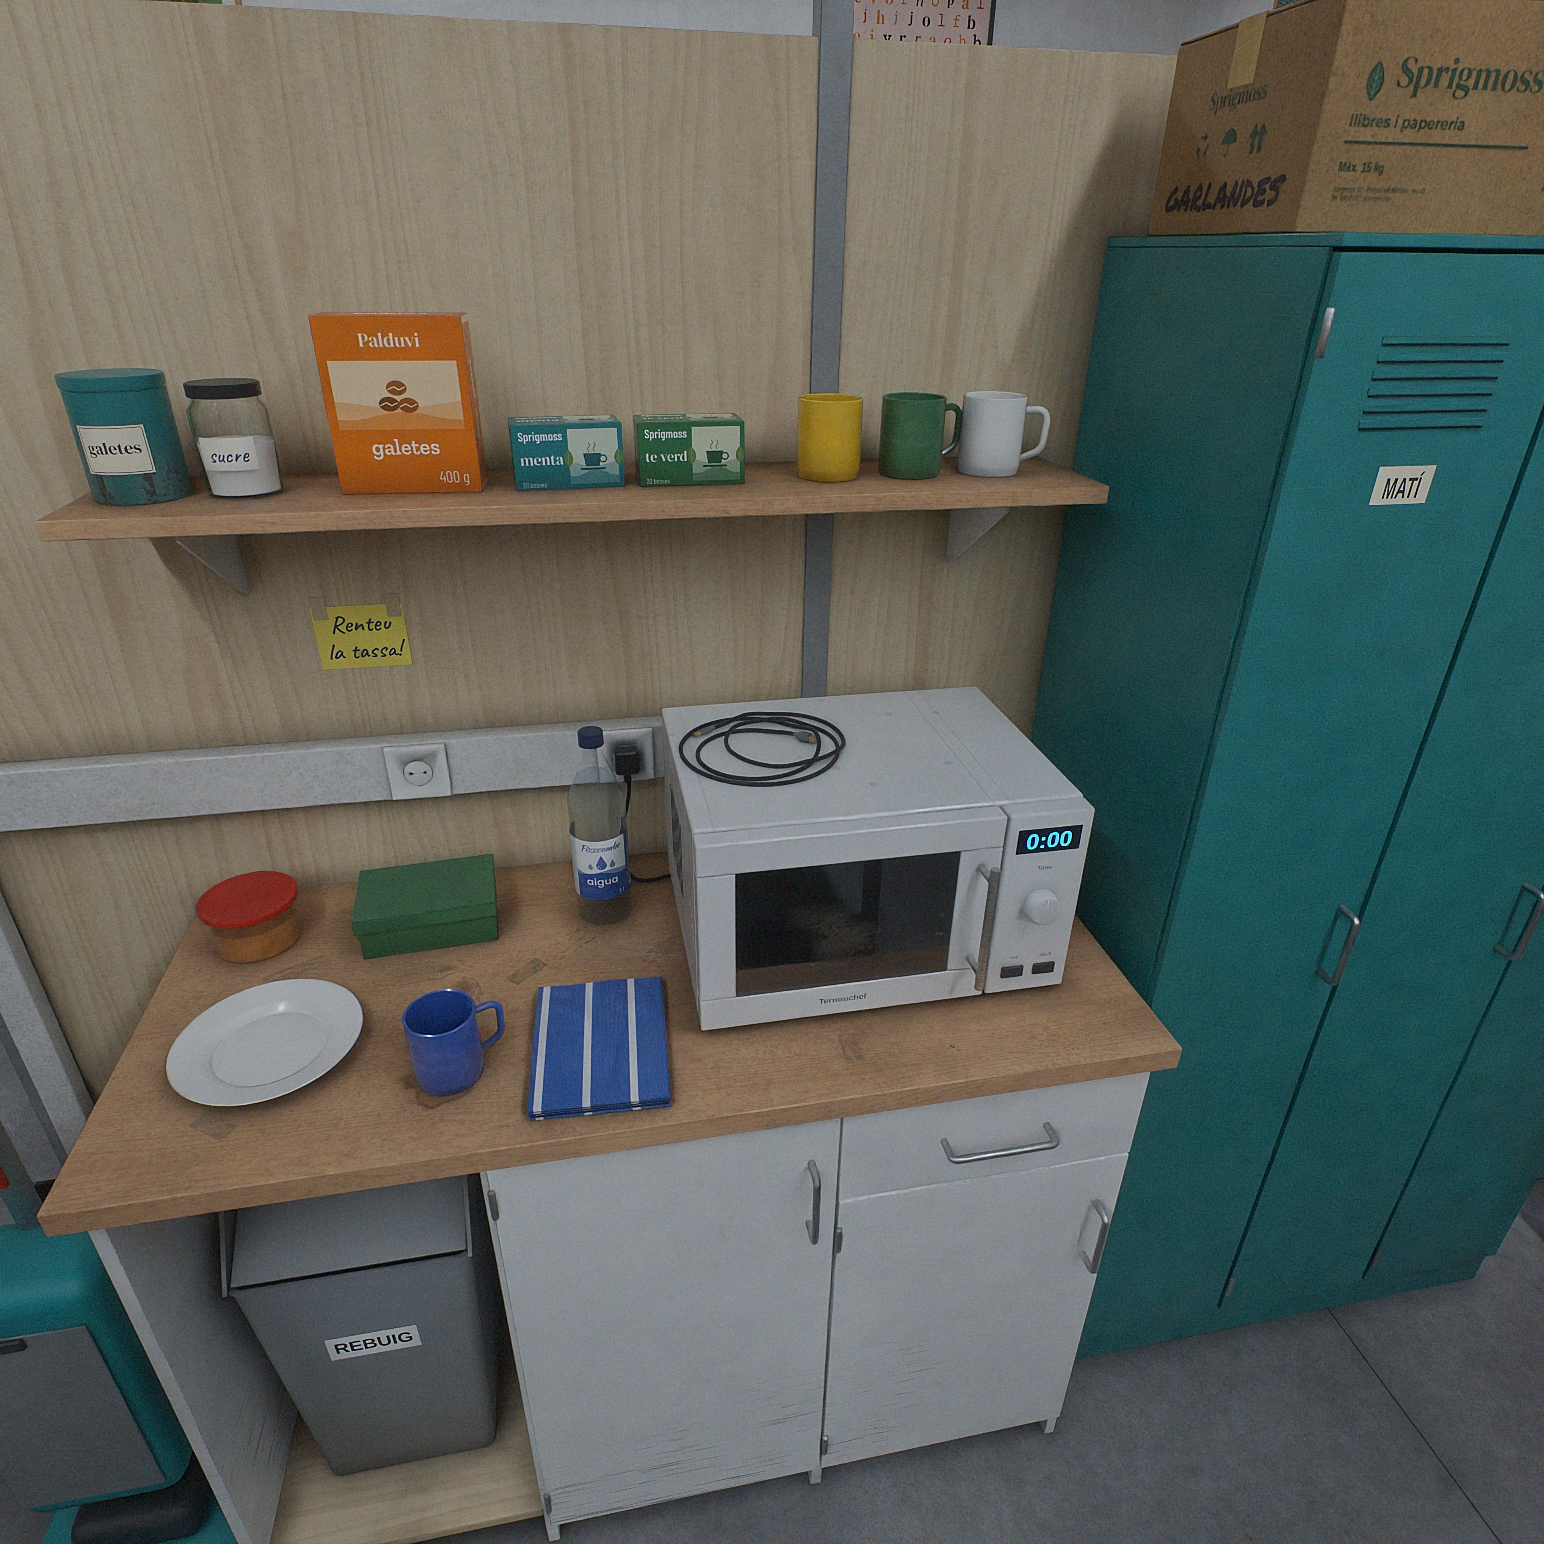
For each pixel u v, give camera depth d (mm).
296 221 1129
